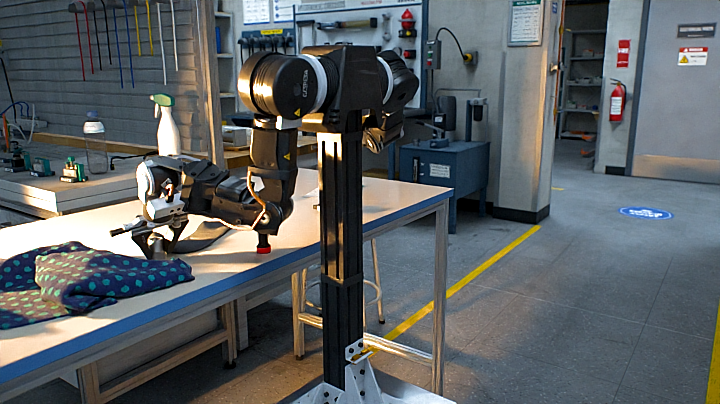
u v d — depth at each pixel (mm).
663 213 4535
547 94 4063
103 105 2333
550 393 2039
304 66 865
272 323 2614
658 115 5794
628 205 4807
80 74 2373
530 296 2904
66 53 2406
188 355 2023
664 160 5841
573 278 3149
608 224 4229
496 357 2294
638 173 6011
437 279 1796
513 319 2640
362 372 1128
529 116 4102
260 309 2767
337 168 1023
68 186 1614
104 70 2278
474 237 3924
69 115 2502
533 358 2284
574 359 2275
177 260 998
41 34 2499
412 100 4443
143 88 2129
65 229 1318
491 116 4394
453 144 4211
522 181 4230
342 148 998
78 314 857
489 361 2263
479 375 2160
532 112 4084
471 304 2810
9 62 2731
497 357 2294
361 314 1117
